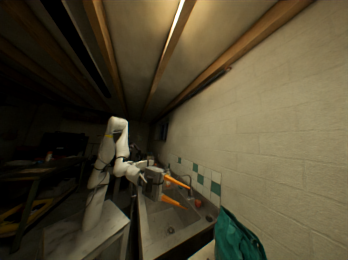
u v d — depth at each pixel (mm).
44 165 1333
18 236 896
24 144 2606
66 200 1676
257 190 504
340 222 290
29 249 916
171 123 1972
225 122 775
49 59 1111
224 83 852
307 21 432
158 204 986
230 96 771
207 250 458
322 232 314
